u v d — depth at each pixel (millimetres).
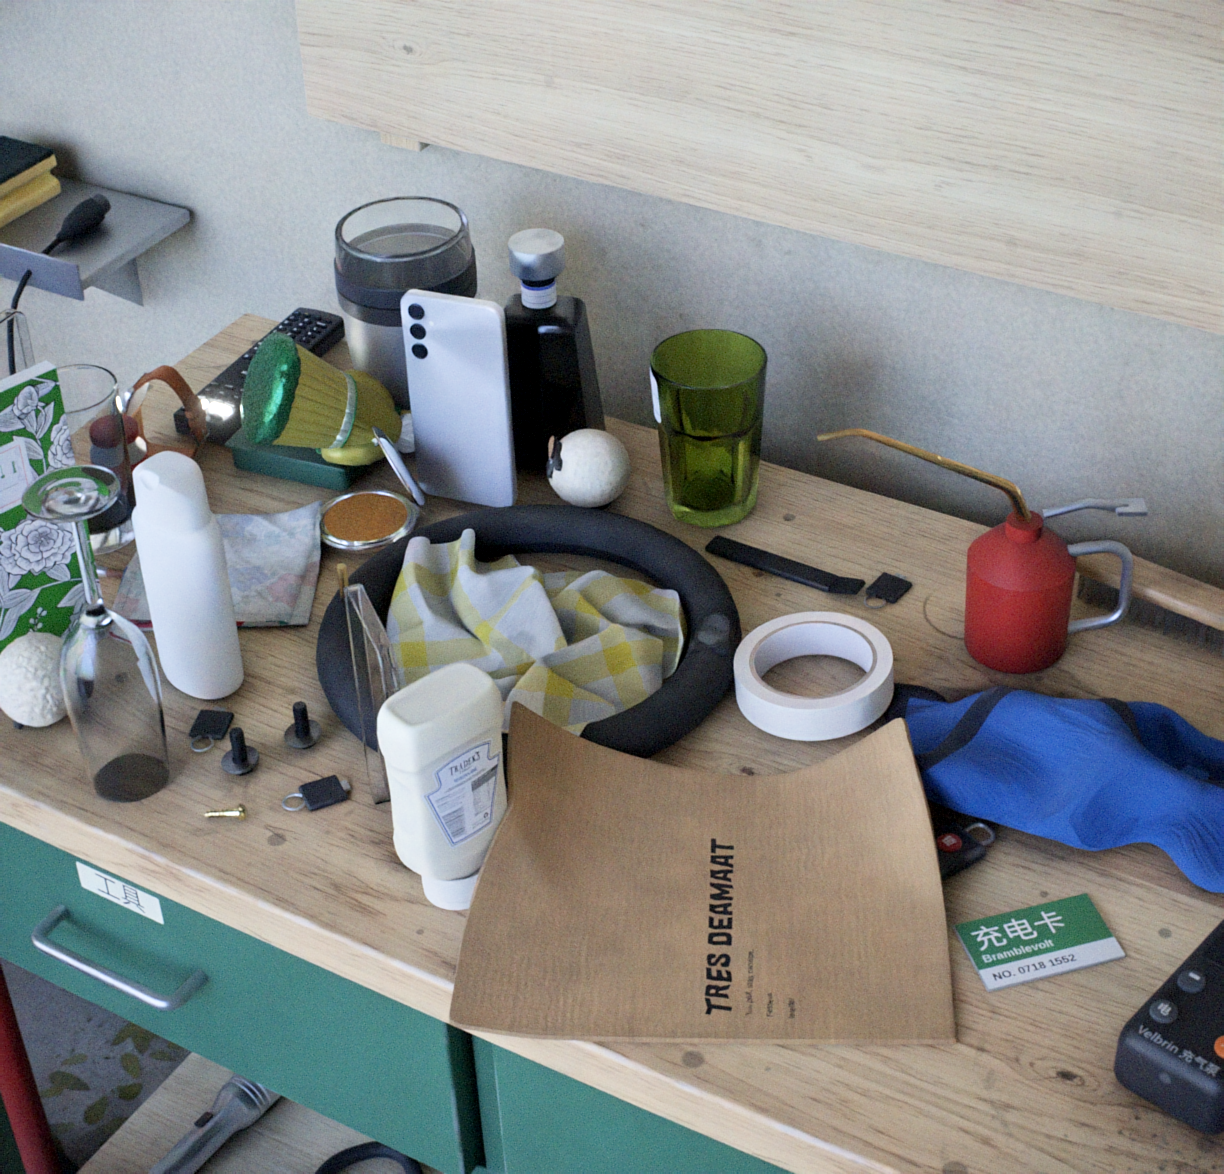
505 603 1516
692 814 1370
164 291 2110
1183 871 1309
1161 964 1259
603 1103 1270
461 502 1659
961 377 1688
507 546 1586
